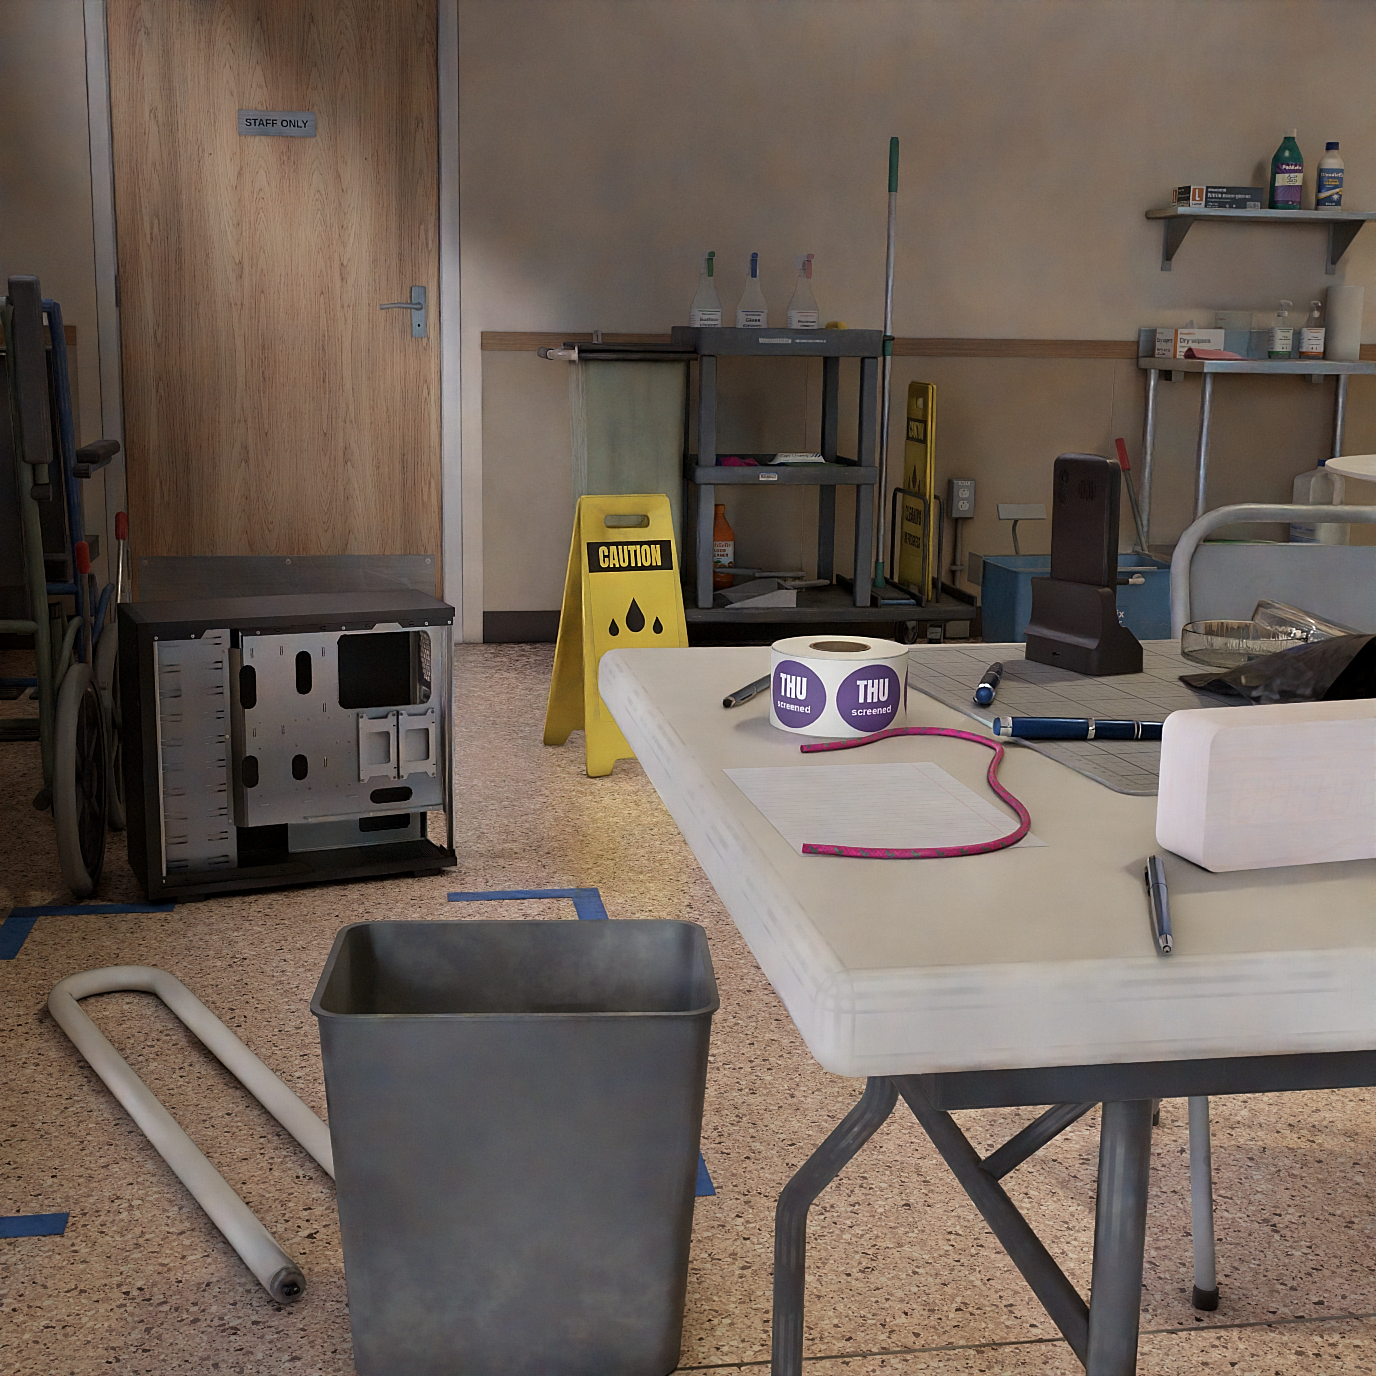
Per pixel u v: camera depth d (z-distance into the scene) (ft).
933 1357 5.961
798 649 3.824
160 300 17.823
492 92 17.911
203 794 10.475
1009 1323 6.171
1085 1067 2.593
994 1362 5.937
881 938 2.539
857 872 2.843
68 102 17.307
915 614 17.380
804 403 18.984
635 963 6.324
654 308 18.557
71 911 10.242
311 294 18.041
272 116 17.665
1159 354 19.139
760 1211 6.921
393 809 10.877
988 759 3.596
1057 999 2.430
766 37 18.236
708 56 18.180
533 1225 5.635
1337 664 3.819
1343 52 19.220
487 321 18.313
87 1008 8.831
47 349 11.123
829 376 18.314
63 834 9.908
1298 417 19.894
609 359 16.533
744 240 18.576
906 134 18.641
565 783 13.249
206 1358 5.890
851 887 2.767
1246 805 2.865
